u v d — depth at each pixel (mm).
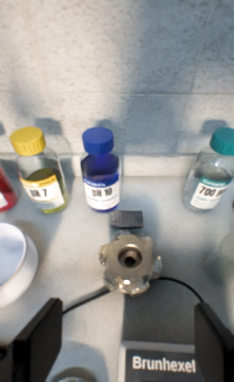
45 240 301
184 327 232
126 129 330
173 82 276
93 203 314
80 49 245
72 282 262
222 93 289
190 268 277
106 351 216
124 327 231
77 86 277
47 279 264
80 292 254
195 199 318
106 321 234
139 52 248
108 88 280
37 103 294
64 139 343
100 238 305
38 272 270
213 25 230
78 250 292
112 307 244
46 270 272
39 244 297
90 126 325
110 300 249
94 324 232
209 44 243
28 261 220
